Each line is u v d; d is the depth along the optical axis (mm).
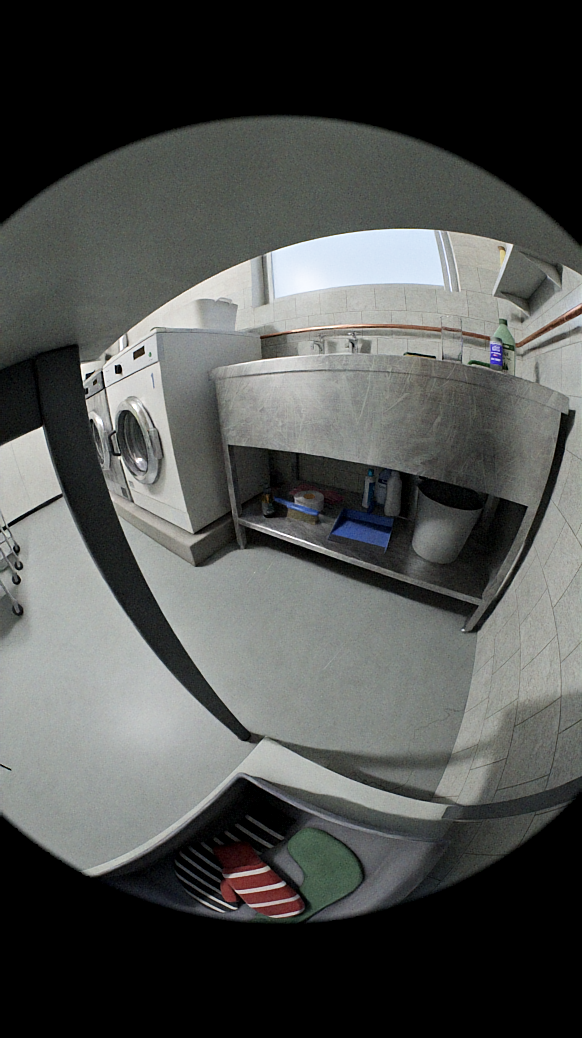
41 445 1875
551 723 124
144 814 253
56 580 1093
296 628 888
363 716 568
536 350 419
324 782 291
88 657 716
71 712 491
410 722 516
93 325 81
